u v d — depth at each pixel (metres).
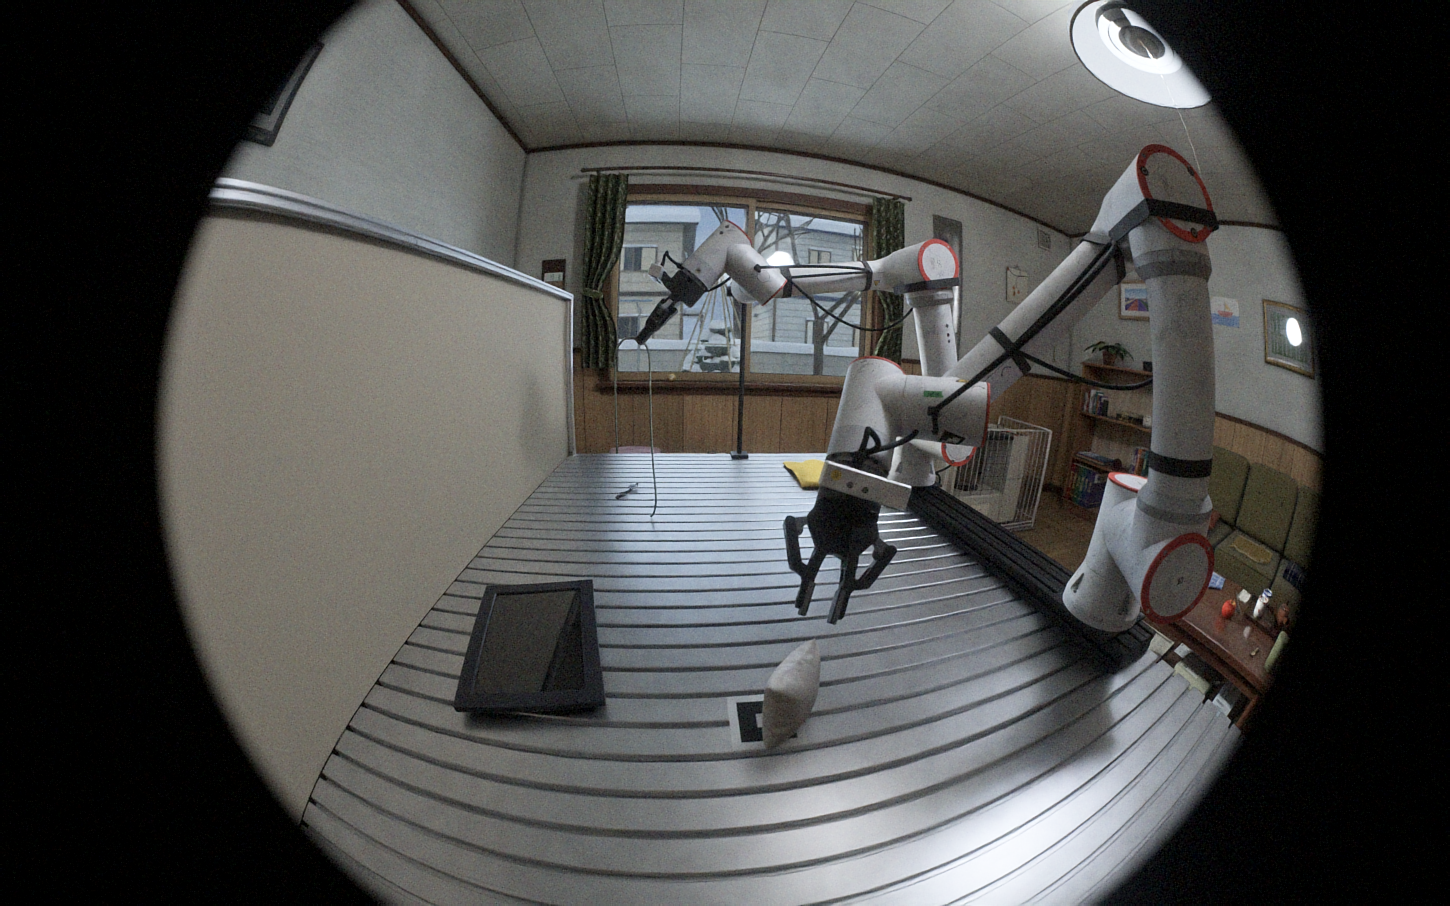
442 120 1.054
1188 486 0.255
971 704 0.388
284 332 0.220
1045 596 0.537
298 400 0.255
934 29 0.885
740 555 0.779
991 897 0.133
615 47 1.150
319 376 0.287
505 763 0.288
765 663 0.491
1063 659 0.423
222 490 0.138
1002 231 2.588
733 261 0.787
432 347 0.537
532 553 0.725
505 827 0.213
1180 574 0.254
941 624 0.553
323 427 0.299
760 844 0.240
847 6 0.869
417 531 0.496
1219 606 0.628
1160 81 0.340
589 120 1.789
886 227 2.391
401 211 1.012
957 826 0.228
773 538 0.860
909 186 2.425
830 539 0.426
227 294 0.122
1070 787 0.221
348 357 0.337
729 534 0.868
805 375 2.698
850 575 0.415
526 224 2.164
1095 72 0.519
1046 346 0.443
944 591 0.642
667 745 0.352
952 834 0.221
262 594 0.174
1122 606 0.398
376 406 0.403
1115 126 0.964
